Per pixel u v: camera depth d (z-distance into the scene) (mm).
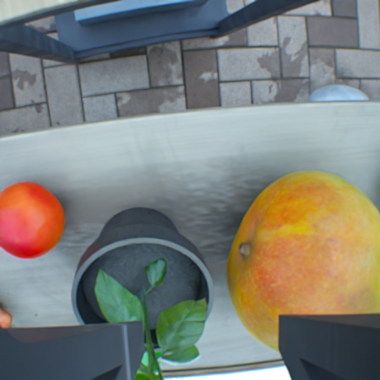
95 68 1023
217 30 884
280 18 1008
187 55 1032
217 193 277
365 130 269
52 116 1061
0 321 275
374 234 188
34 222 223
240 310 223
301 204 197
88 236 280
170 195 274
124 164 263
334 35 1034
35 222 223
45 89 1034
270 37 1028
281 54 1049
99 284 165
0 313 277
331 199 194
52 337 52
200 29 869
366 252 182
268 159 271
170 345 159
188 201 276
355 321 51
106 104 1065
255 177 275
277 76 1074
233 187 277
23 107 1046
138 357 88
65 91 1039
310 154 272
